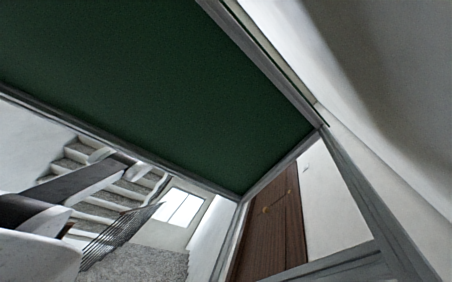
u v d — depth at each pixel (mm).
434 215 463
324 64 356
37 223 469
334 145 391
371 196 225
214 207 4147
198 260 2275
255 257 1164
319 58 356
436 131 157
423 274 139
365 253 187
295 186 1222
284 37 588
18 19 348
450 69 94
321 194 936
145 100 479
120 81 441
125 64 414
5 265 377
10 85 434
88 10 344
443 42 86
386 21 110
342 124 1242
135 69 423
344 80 310
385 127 301
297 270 252
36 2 332
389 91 181
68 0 332
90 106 483
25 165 1719
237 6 1558
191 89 464
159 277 2024
